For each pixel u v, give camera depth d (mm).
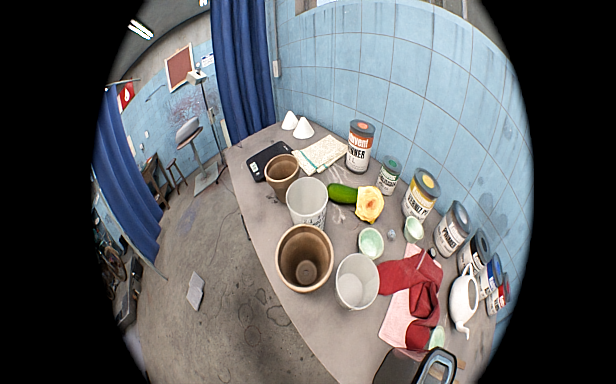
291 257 279
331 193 399
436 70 208
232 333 711
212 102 1974
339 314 235
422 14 138
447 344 95
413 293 221
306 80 729
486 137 115
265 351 673
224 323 748
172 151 1618
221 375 415
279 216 402
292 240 271
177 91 1253
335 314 236
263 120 1249
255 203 434
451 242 225
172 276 840
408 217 335
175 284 798
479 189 179
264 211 414
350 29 375
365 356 167
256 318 840
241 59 780
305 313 240
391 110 421
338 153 575
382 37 303
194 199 1672
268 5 604
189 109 1632
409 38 228
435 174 348
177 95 1289
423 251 276
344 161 568
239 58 778
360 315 228
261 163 545
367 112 516
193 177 2056
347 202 402
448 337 106
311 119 854
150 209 855
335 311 240
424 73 250
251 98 943
